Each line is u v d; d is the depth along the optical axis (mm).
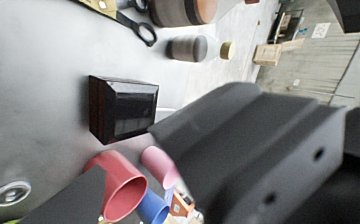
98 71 209
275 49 3496
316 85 4328
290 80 4724
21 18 138
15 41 140
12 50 140
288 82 4764
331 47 4048
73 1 164
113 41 213
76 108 201
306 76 4456
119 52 225
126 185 270
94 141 239
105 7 180
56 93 178
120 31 216
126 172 216
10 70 143
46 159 192
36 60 155
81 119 211
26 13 140
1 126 150
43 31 152
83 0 160
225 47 233
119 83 181
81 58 187
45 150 188
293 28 4544
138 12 229
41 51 156
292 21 4543
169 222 1389
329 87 4153
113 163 231
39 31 150
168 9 216
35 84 160
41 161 188
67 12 163
